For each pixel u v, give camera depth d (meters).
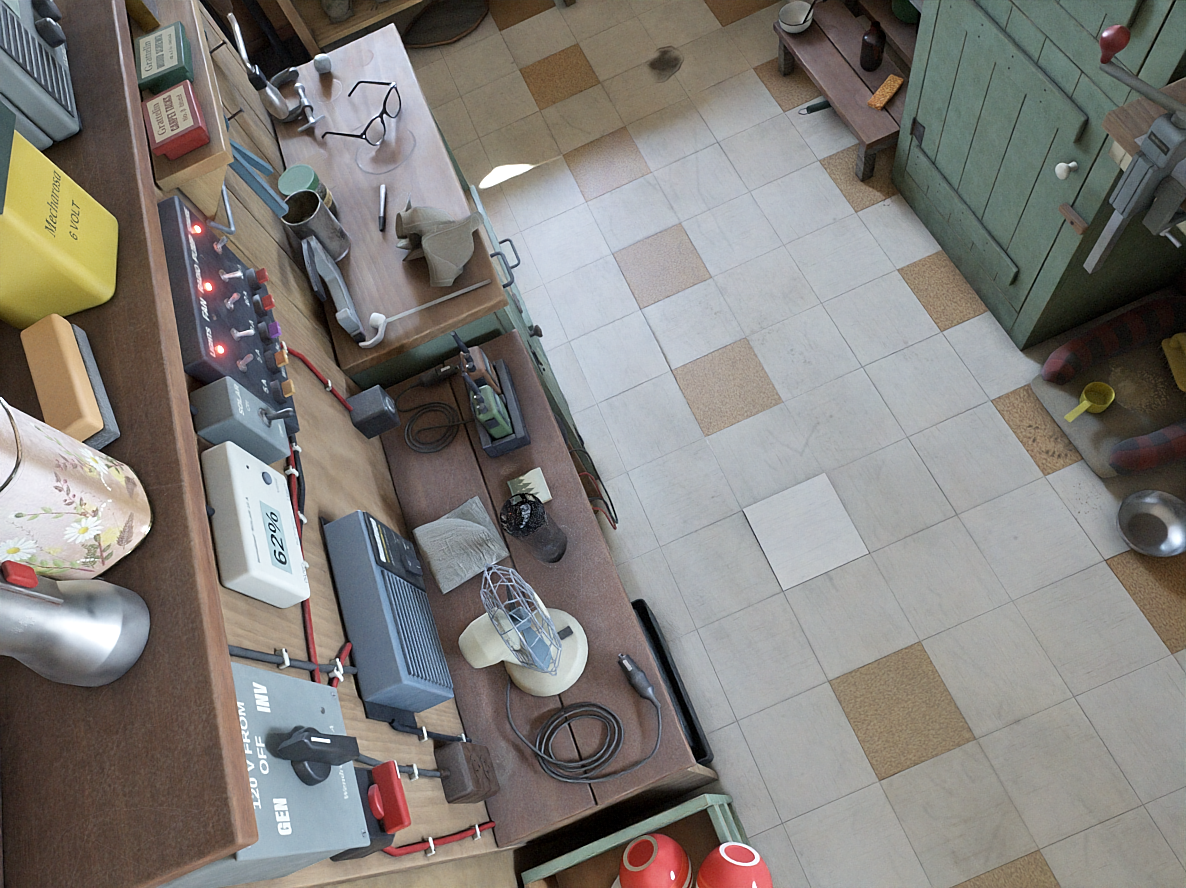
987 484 1.923
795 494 1.994
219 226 1.021
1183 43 1.212
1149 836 1.586
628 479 2.113
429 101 2.843
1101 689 1.704
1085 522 1.844
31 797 0.421
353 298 1.419
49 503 0.410
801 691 1.821
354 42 1.702
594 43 2.794
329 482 1.053
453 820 0.968
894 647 1.819
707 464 2.086
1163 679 1.689
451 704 1.138
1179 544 1.770
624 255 2.406
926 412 2.024
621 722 1.098
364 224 1.485
